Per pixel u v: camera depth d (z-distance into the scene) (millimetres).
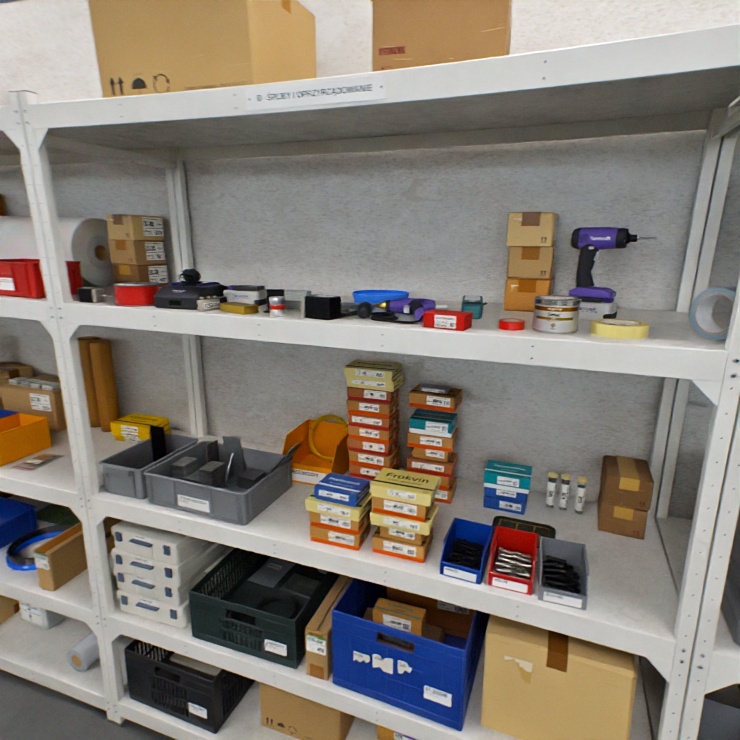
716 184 1355
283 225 1881
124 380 2357
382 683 1473
